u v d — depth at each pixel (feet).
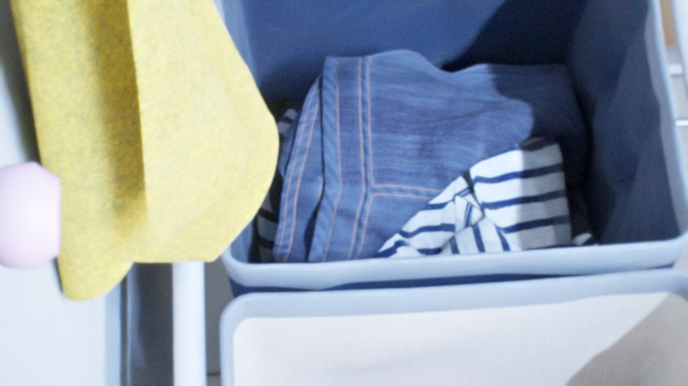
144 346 4.108
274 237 4.293
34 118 2.659
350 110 4.173
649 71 3.714
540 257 3.388
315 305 3.378
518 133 4.160
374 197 4.035
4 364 2.366
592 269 3.442
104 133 2.509
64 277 2.821
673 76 6.225
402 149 4.094
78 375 3.035
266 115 3.034
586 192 4.657
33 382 2.583
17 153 2.561
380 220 4.021
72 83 2.367
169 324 4.762
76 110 2.420
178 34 2.306
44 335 2.705
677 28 3.658
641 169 3.847
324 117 4.160
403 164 4.069
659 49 3.612
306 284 3.437
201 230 3.132
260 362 3.660
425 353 3.652
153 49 2.252
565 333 3.593
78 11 2.271
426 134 4.113
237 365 3.509
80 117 2.437
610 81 4.299
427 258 3.383
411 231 4.236
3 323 2.376
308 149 4.126
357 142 4.124
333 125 4.151
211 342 5.771
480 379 3.808
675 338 3.570
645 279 3.370
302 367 3.737
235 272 3.400
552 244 4.192
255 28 4.472
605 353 3.729
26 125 2.653
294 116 4.474
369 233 4.017
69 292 2.849
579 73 4.565
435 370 3.787
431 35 4.612
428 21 4.574
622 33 4.031
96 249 2.717
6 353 2.385
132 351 3.861
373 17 4.480
